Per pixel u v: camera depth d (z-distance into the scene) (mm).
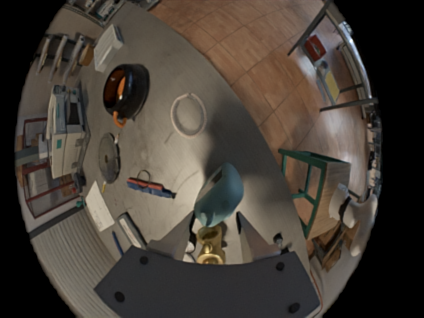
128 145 259
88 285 378
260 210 217
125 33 234
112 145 261
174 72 221
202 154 228
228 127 214
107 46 218
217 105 213
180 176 241
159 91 231
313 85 774
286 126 917
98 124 280
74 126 244
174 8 963
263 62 889
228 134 215
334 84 499
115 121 193
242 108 205
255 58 901
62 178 690
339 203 243
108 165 271
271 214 213
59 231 440
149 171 254
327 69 503
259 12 779
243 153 213
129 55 238
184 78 219
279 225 210
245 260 79
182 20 974
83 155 313
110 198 298
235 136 213
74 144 262
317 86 757
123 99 185
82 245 695
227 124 214
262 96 937
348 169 263
